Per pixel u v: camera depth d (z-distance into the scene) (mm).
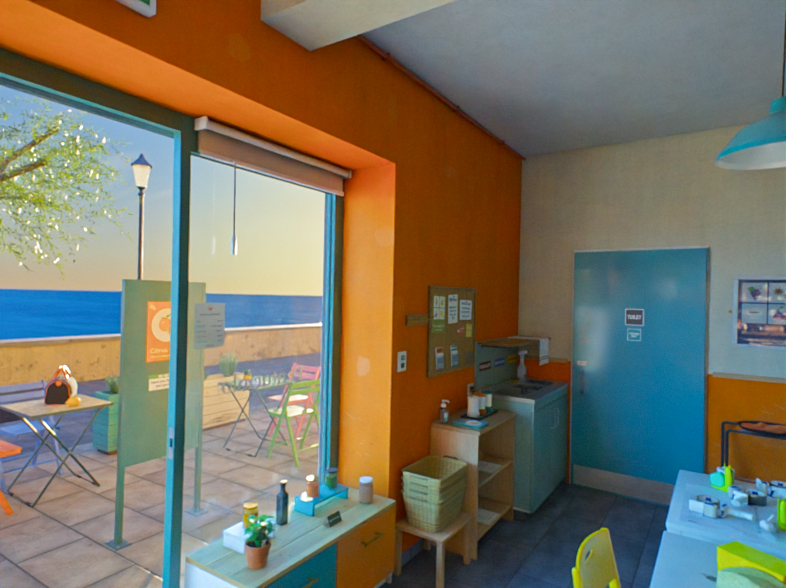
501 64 2951
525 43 2708
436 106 3386
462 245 3768
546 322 4698
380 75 2829
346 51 2572
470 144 3853
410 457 3179
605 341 4361
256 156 2544
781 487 2449
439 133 3429
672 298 4086
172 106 2154
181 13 1796
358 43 2655
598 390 4388
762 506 2324
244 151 2480
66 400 4206
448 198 3560
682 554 1858
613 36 2629
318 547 2366
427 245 3317
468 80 3171
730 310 3916
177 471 2230
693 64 2929
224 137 2380
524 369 4640
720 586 1453
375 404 3030
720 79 3121
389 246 2988
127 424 3344
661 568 1756
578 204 4553
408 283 3122
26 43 1652
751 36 2626
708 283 3988
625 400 4268
